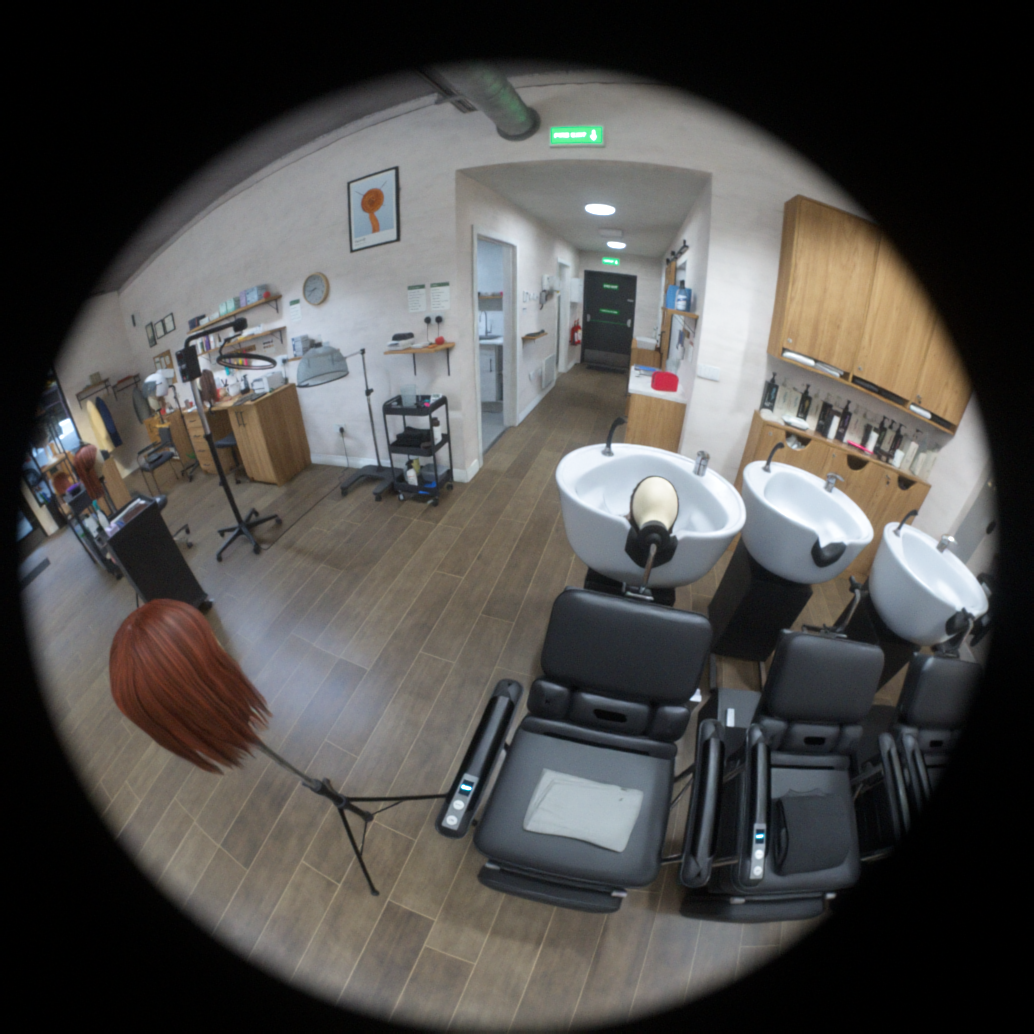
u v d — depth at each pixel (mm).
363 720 1489
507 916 847
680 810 1134
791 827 606
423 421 2854
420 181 1595
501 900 899
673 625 940
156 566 1482
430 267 2030
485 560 2341
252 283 2345
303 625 1899
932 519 1384
